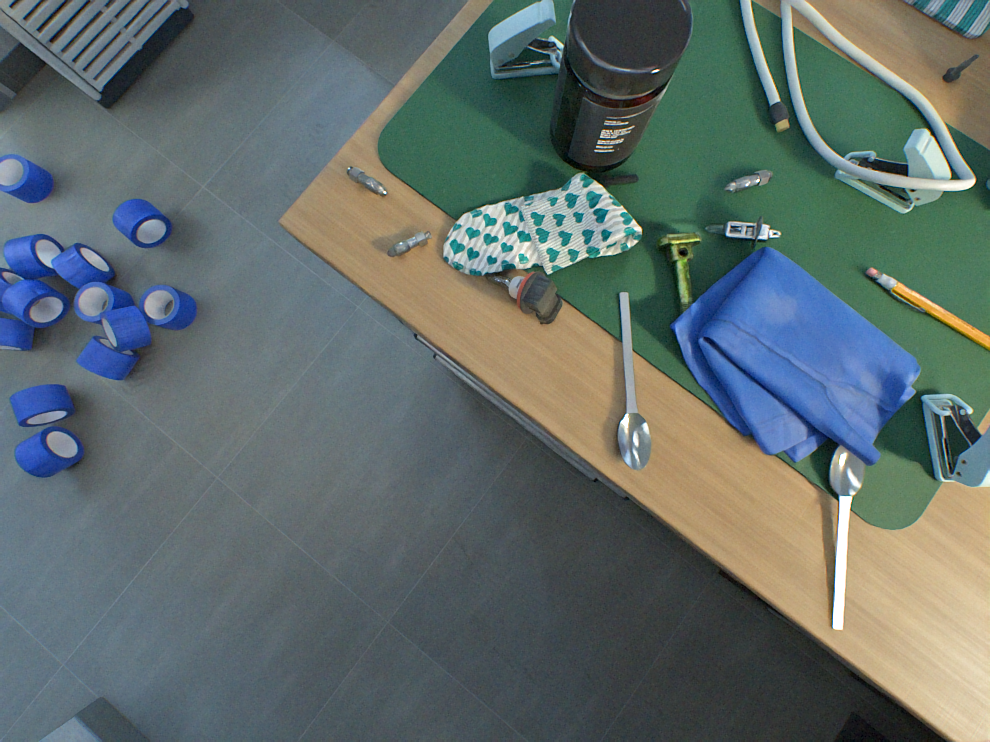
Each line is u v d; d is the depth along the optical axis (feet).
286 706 3.849
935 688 1.045
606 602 3.921
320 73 4.606
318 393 4.187
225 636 3.927
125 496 4.091
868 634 1.061
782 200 1.190
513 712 3.819
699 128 1.219
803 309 1.081
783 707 3.796
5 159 4.270
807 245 1.173
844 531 1.073
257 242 4.383
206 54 4.651
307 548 4.012
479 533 4.009
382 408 4.162
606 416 1.134
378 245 1.200
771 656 3.848
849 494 1.078
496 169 1.211
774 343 1.081
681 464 1.117
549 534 4.000
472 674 3.861
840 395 1.075
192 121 4.557
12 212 4.457
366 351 4.232
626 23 0.864
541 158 1.214
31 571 4.018
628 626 3.894
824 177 1.196
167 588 3.984
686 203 1.192
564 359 1.154
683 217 1.187
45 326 4.200
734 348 1.066
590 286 1.167
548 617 3.912
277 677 3.879
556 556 3.975
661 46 0.856
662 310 1.156
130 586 3.991
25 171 4.252
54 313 4.256
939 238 1.171
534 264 1.164
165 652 3.917
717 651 3.859
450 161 1.216
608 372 1.148
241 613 3.950
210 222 4.416
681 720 3.794
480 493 4.053
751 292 1.078
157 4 4.267
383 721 3.824
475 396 4.164
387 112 1.249
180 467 4.118
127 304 4.232
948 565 1.079
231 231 4.401
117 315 3.919
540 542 3.992
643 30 0.861
